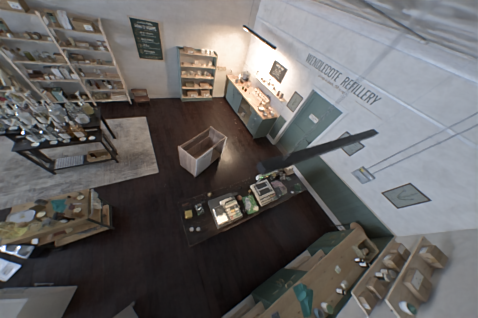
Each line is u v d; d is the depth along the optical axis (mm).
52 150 2960
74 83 3640
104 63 3451
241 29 4267
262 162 780
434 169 2044
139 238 2442
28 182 2530
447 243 1869
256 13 4104
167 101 4857
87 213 1810
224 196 2214
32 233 1582
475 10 448
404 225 2463
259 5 3982
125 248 2320
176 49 3981
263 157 4367
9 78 2920
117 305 1947
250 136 4820
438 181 2038
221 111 5280
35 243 1960
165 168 3346
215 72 4708
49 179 2636
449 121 1849
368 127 2568
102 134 2617
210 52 4236
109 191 2764
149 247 2403
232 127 4873
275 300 1749
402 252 1934
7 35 2582
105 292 1990
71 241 2112
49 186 2571
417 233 2348
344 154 3014
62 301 1760
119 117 3927
